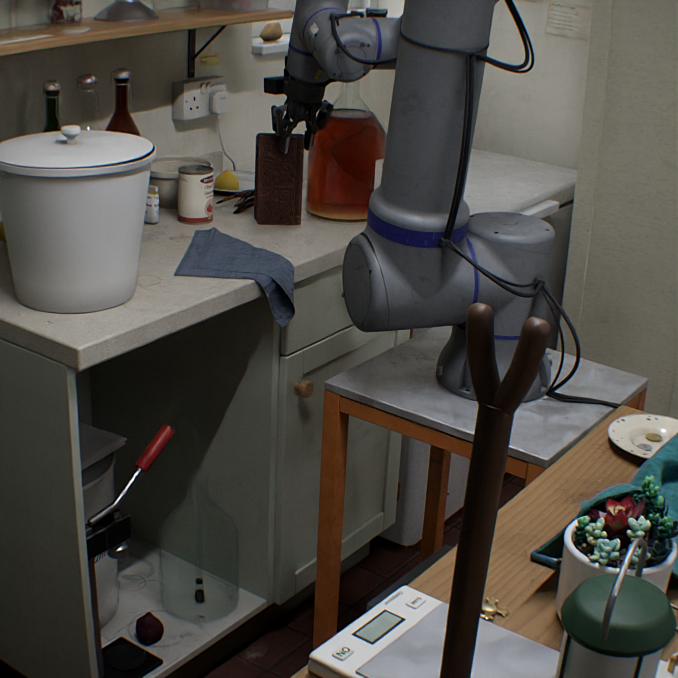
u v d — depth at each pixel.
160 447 2.092
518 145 3.403
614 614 0.869
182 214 2.342
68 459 1.819
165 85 2.551
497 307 1.830
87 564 1.905
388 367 2.001
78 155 1.773
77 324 1.808
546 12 3.211
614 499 1.234
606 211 2.818
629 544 1.119
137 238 1.877
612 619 0.864
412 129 1.643
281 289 2.108
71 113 2.340
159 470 2.506
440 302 1.785
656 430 1.560
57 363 1.762
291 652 2.472
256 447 2.300
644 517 1.101
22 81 2.203
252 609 2.385
